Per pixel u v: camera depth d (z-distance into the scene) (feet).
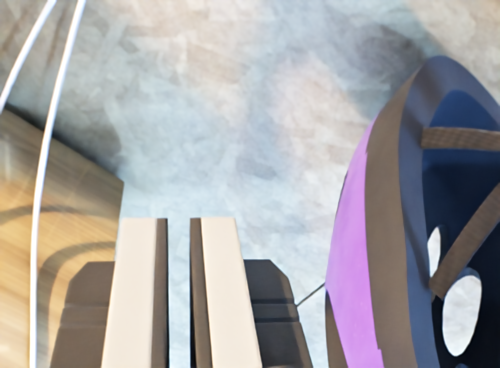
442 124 1.514
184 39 1.518
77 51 1.526
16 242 1.519
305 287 2.223
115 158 1.789
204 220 0.316
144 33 1.500
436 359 1.155
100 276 0.299
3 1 1.405
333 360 1.418
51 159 1.651
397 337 1.139
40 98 1.623
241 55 1.557
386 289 1.166
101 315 0.274
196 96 1.644
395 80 1.612
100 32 1.491
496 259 1.649
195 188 1.882
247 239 2.046
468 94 1.447
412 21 1.486
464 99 1.458
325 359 2.547
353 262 1.272
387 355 1.157
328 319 1.442
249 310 0.257
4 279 1.472
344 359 1.414
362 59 1.567
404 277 1.136
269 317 0.283
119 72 1.579
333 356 1.421
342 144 1.768
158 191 1.887
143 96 1.637
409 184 1.215
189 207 1.939
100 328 0.266
